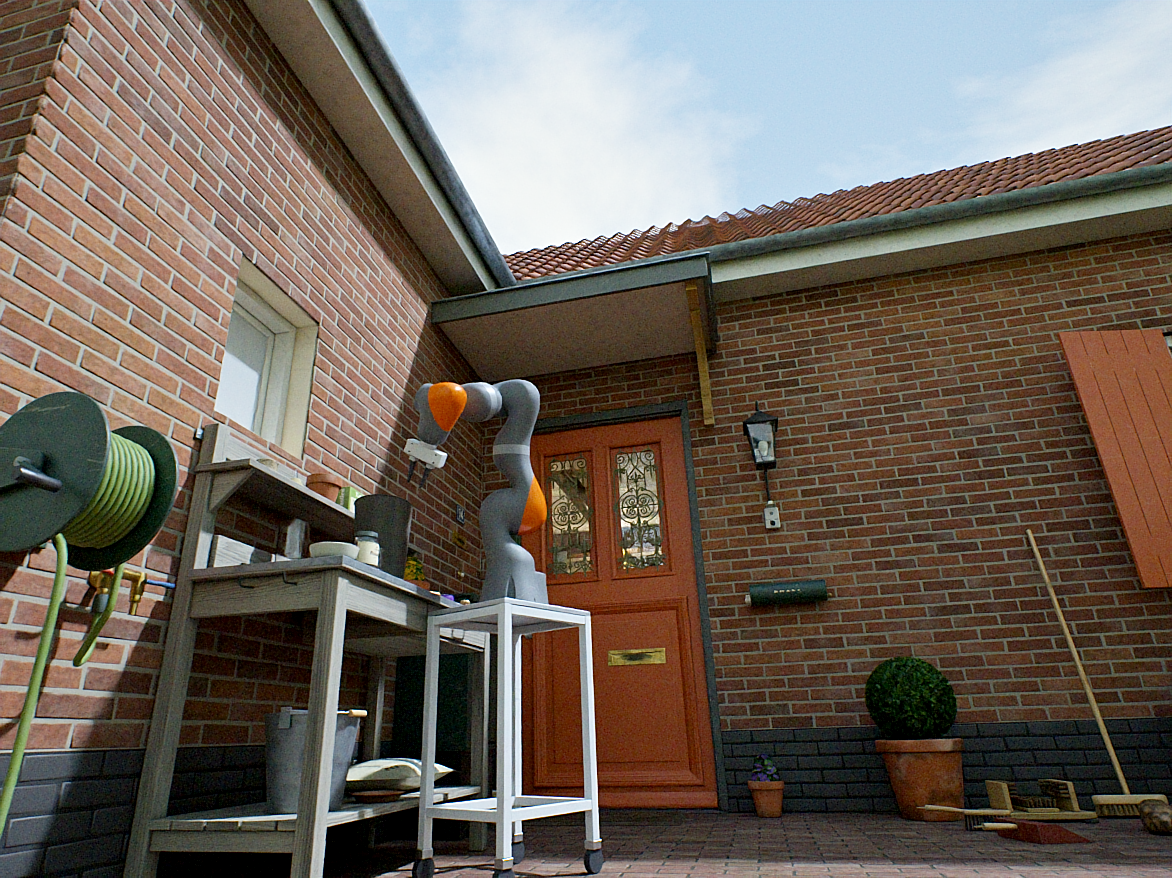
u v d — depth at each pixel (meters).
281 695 2.445
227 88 2.561
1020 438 3.933
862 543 3.942
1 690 1.540
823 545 3.992
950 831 2.796
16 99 1.848
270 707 2.384
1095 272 4.165
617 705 4.048
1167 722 3.308
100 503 1.468
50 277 1.777
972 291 4.315
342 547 1.984
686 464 4.418
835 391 4.306
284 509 2.539
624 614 4.233
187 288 2.240
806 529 4.047
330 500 2.600
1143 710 3.349
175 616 2.001
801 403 4.331
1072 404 3.931
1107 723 3.365
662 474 4.477
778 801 3.402
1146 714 3.340
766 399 4.398
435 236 4.029
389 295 3.670
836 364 4.365
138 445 1.632
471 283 4.455
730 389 4.482
